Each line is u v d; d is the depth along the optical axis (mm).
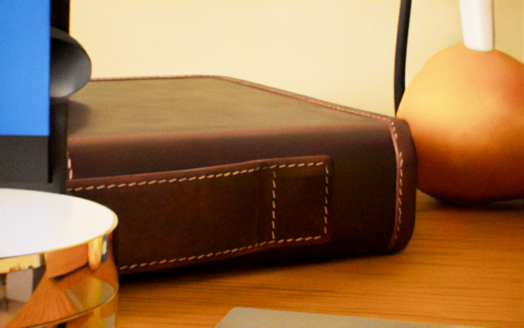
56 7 502
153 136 433
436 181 547
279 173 442
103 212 312
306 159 446
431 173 545
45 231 291
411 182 465
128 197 406
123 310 404
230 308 408
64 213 310
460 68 540
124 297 418
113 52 691
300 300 418
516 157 537
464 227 525
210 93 541
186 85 567
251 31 683
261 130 449
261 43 683
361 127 464
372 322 362
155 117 471
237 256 444
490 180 541
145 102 510
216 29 684
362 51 679
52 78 520
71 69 517
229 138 440
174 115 477
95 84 565
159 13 686
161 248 415
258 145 442
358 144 458
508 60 549
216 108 497
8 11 352
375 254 478
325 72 683
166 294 422
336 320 363
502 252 485
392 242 470
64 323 280
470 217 543
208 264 442
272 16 680
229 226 430
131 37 689
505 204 570
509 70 542
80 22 690
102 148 420
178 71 690
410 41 676
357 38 678
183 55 688
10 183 365
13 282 270
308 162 446
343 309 409
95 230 293
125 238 407
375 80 681
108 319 295
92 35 691
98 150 419
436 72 543
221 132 443
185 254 420
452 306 414
